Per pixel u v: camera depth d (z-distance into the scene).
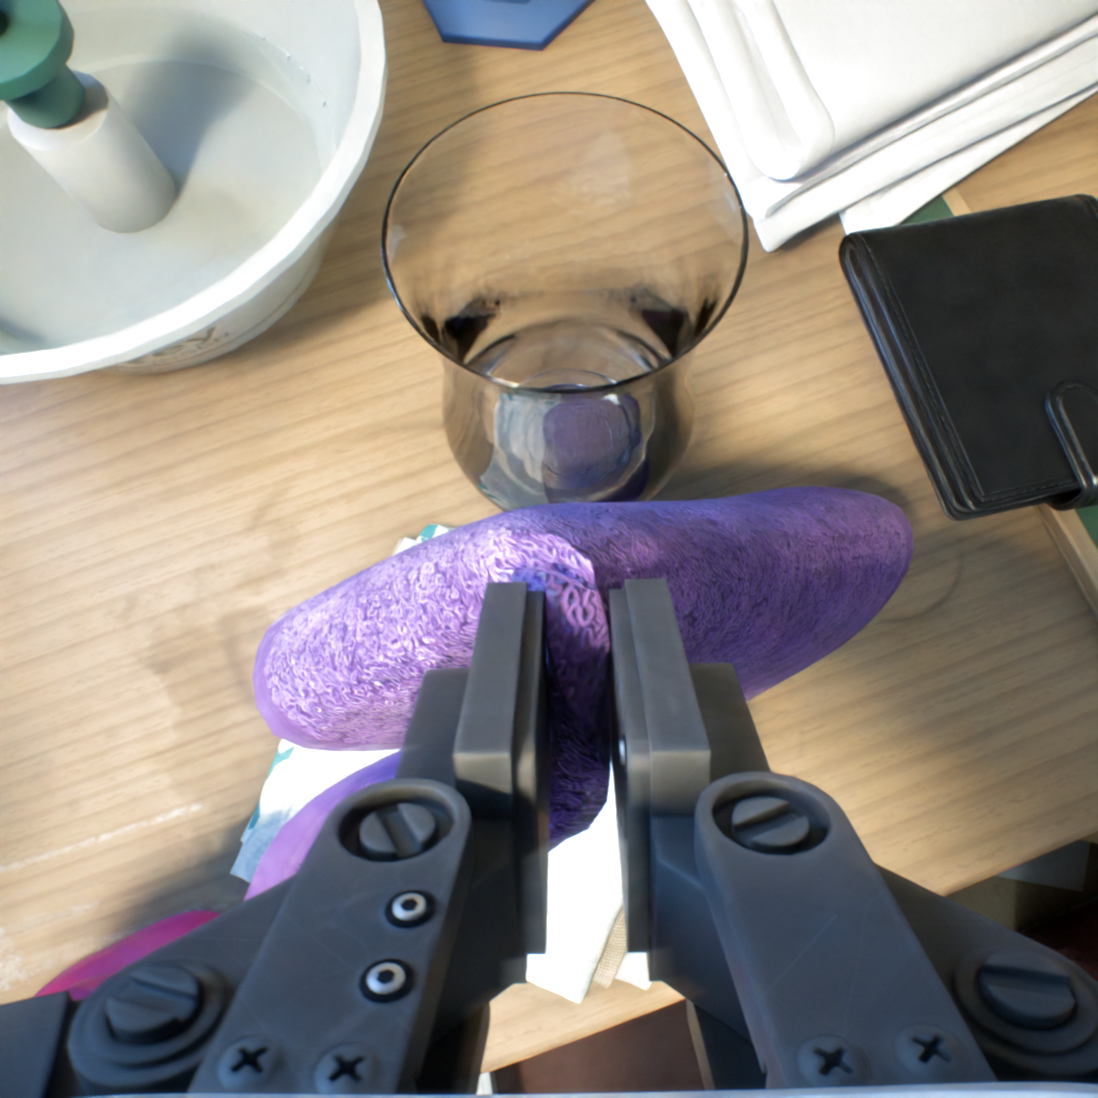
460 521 0.320
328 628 0.153
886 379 0.329
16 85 0.247
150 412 0.330
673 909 0.077
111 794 0.300
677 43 0.276
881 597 0.233
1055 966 0.062
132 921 0.291
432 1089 0.073
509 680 0.089
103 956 0.272
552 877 0.277
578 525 0.128
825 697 0.305
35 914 0.292
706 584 0.143
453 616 0.131
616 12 0.365
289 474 0.324
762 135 0.281
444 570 0.132
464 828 0.073
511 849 0.078
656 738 0.080
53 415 0.330
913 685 0.305
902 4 0.273
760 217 0.301
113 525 0.321
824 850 0.069
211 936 0.069
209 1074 0.052
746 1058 0.075
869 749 0.301
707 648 0.153
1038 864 1.005
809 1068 0.052
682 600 0.136
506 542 0.124
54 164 0.287
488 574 0.126
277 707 0.163
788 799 0.078
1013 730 0.302
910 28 0.274
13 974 0.288
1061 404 0.290
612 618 0.105
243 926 0.070
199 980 0.065
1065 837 0.294
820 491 0.236
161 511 0.322
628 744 0.081
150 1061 0.058
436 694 0.101
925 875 0.292
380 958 0.061
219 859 0.296
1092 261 0.309
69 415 0.330
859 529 0.211
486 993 0.080
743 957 0.060
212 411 0.330
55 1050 0.062
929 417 0.293
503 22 0.356
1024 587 0.312
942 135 0.311
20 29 0.248
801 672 0.307
